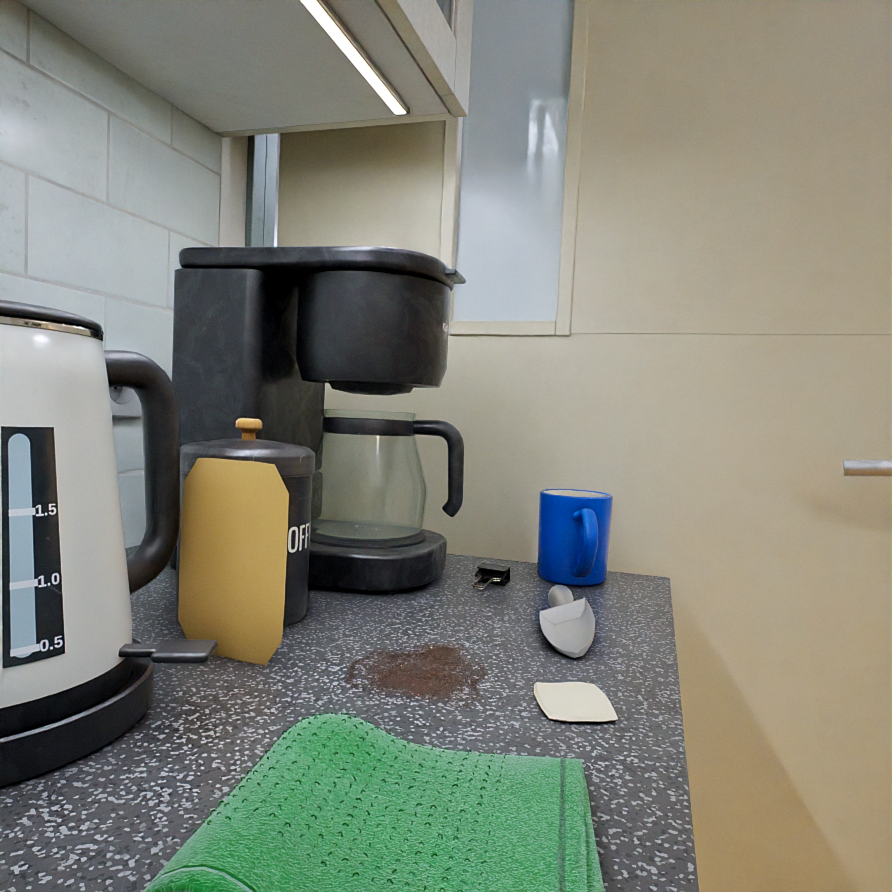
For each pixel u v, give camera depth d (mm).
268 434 694
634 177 860
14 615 316
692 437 847
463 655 501
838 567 800
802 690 817
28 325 327
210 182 921
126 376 434
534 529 915
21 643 318
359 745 319
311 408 792
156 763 333
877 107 773
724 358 833
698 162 835
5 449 317
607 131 868
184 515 488
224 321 667
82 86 715
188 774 324
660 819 306
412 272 652
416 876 244
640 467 869
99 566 357
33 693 323
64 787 309
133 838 276
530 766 323
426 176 948
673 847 286
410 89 771
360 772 304
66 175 702
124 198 778
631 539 875
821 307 797
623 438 874
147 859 264
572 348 891
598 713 404
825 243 794
